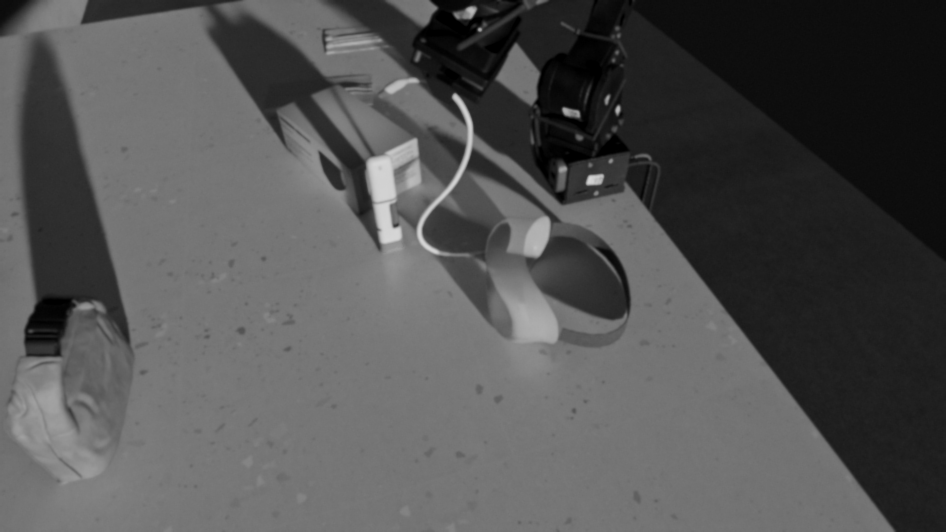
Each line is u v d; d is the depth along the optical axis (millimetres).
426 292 687
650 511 510
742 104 2406
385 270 712
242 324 658
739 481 527
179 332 651
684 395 589
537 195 805
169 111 967
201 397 594
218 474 537
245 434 565
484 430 565
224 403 589
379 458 547
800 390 1481
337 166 758
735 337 637
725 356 620
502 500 519
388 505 517
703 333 641
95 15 3108
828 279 1738
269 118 947
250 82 1028
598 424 568
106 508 516
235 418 577
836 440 1385
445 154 873
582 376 606
